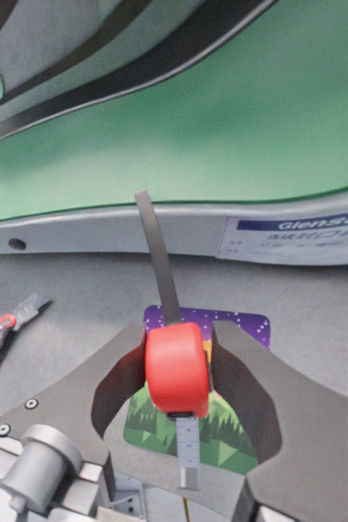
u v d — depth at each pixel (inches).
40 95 9.41
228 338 3.01
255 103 5.16
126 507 15.27
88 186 7.95
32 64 7.88
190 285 8.71
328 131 4.25
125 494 15.29
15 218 9.99
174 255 9.34
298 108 4.63
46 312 12.43
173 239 7.55
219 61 6.07
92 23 6.42
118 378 3.52
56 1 6.23
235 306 7.52
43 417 2.78
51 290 12.60
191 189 5.77
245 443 6.14
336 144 4.13
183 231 6.86
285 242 5.22
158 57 7.59
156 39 6.43
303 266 6.35
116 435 8.92
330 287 5.89
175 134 6.38
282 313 6.46
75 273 12.00
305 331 5.98
